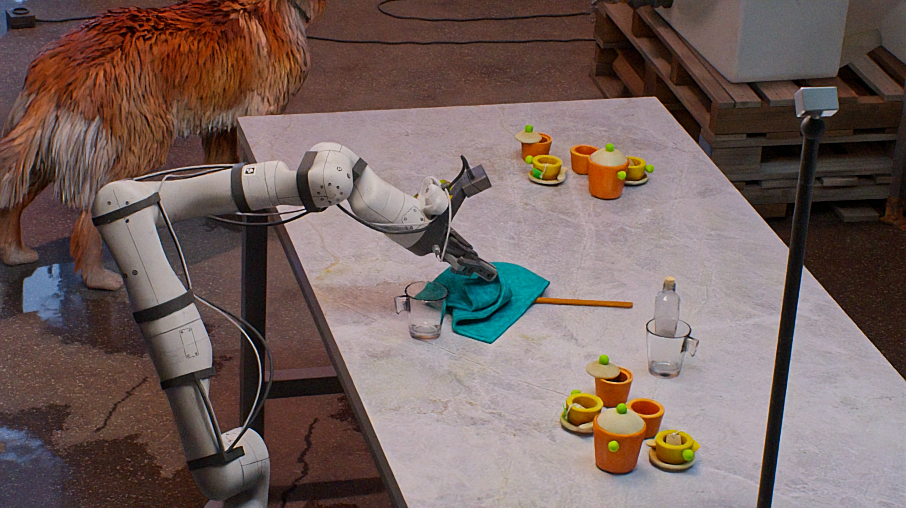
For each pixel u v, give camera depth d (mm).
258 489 3518
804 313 3675
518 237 3878
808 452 3278
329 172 3428
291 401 4875
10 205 5163
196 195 3487
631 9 6465
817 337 3602
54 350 5027
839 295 5469
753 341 3579
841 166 5807
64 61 5155
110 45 5151
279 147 4174
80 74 5103
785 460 3255
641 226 3944
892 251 5707
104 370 4957
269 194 3452
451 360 3472
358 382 3395
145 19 5245
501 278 3608
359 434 4765
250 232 4348
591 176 4025
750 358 3527
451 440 3257
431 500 3110
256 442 3491
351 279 3703
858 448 3296
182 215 3512
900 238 5779
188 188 3497
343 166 3446
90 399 4841
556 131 4309
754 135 5719
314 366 5020
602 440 3173
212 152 5680
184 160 5993
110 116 5134
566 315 3626
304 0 5489
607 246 3864
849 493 3183
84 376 4929
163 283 3447
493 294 3611
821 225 5826
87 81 5105
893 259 5666
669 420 3340
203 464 3454
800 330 3621
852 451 3288
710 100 5867
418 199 3543
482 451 3233
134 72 5162
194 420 3452
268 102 5465
